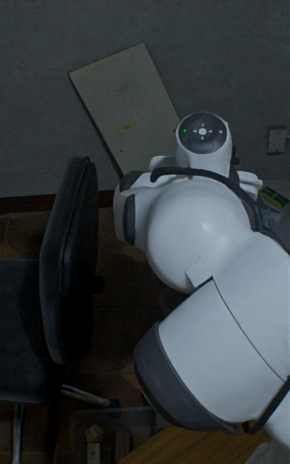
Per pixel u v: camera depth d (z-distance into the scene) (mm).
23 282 1739
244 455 1048
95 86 2154
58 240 1225
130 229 690
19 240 2524
